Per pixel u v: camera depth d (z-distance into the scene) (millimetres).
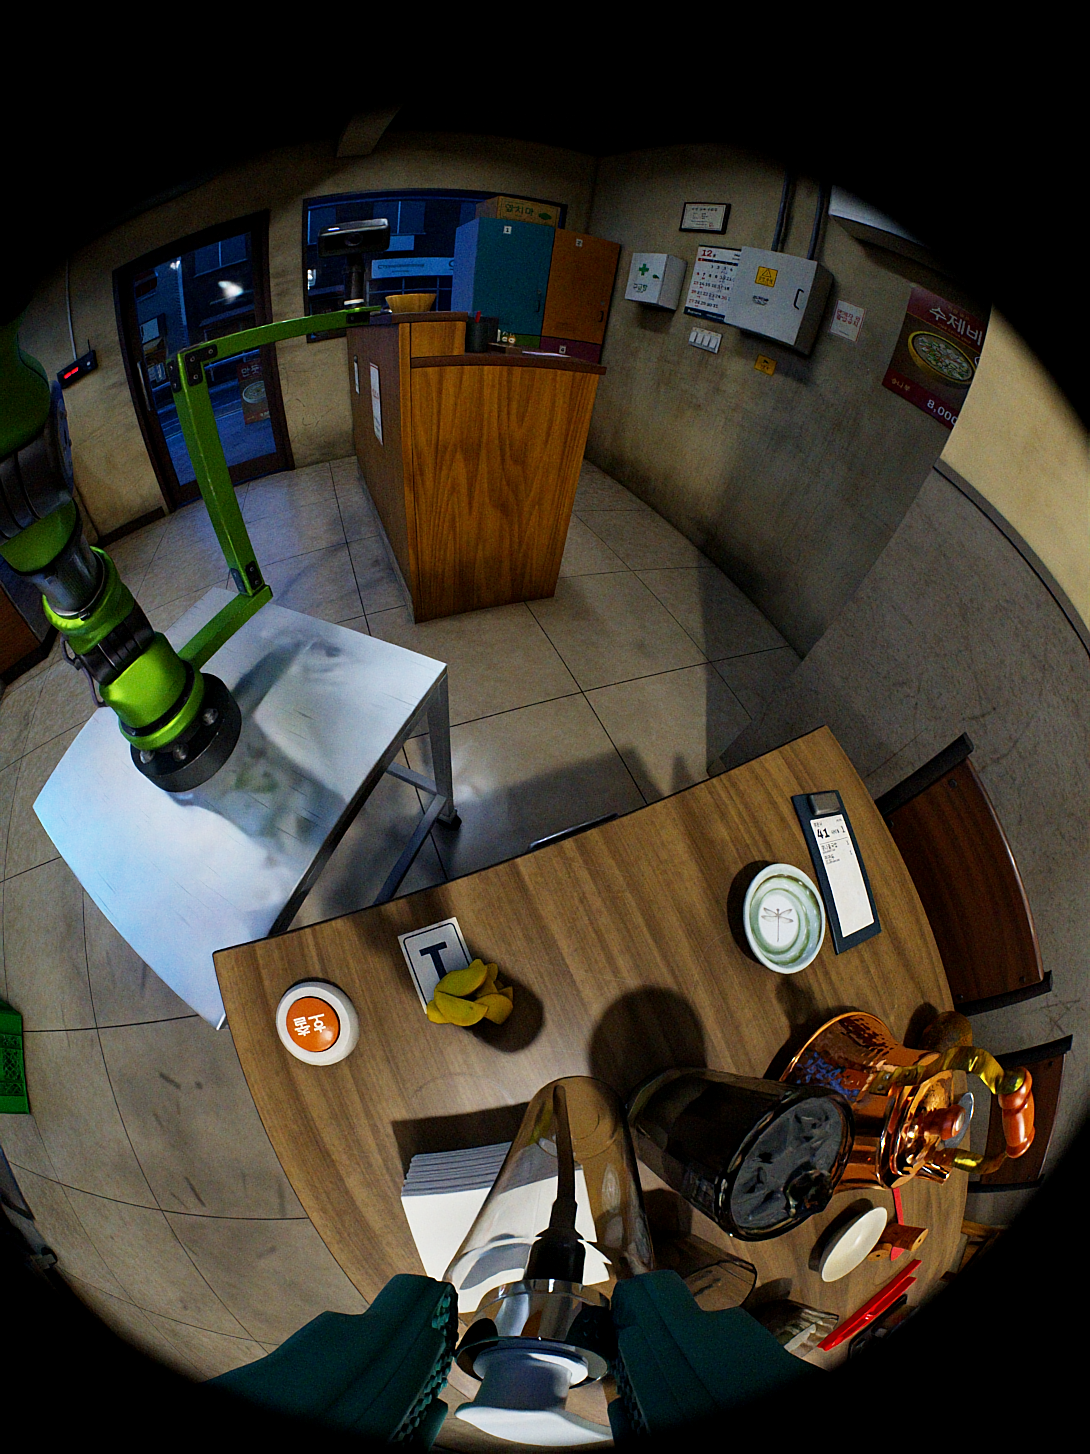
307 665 560
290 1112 211
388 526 1439
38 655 1260
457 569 1302
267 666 556
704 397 1369
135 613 293
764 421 1168
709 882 321
